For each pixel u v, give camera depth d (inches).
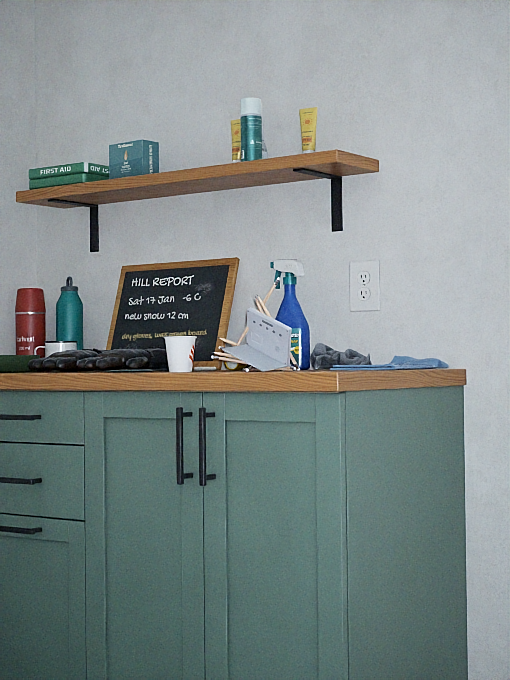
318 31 118.17
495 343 106.92
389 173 113.37
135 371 107.39
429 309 110.78
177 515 101.44
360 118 115.28
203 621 99.32
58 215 138.82
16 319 134.80
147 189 123.62
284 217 120.33
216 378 97.65
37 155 140.92
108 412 105.72
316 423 93.01
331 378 91.23
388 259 113.35
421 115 111.44
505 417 106.30
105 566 105.97
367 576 94.42
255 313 102.14
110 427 105.98
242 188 123.42
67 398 108.65
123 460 105.05
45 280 139.96
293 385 93.25
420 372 101.43
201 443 97.44
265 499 96.15
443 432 105.27
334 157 108.12
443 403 105.39
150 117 130.77
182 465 98.89
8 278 137.24
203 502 99.59
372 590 94.99
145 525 103.51
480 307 107.80
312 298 118.29
